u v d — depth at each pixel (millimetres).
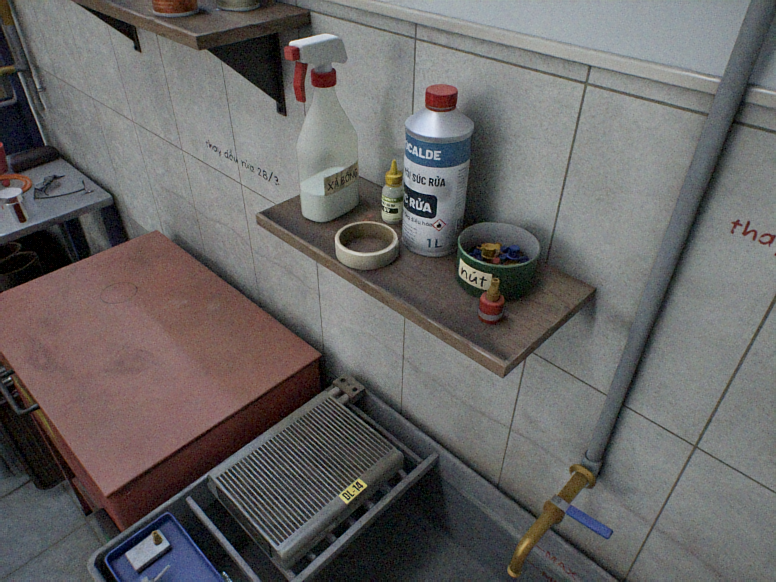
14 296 1476
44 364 1288
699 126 577
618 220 684
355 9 831
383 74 847
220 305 1448
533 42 655
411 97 828
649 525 867
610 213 687
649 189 641
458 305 717
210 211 1482
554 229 753
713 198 598
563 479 960
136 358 1303
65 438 1132
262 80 1006
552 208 741
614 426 830
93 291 1492
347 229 815
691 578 854
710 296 645
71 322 1398
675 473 789
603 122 644
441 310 709
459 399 1070
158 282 1522
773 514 711
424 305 717
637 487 850
